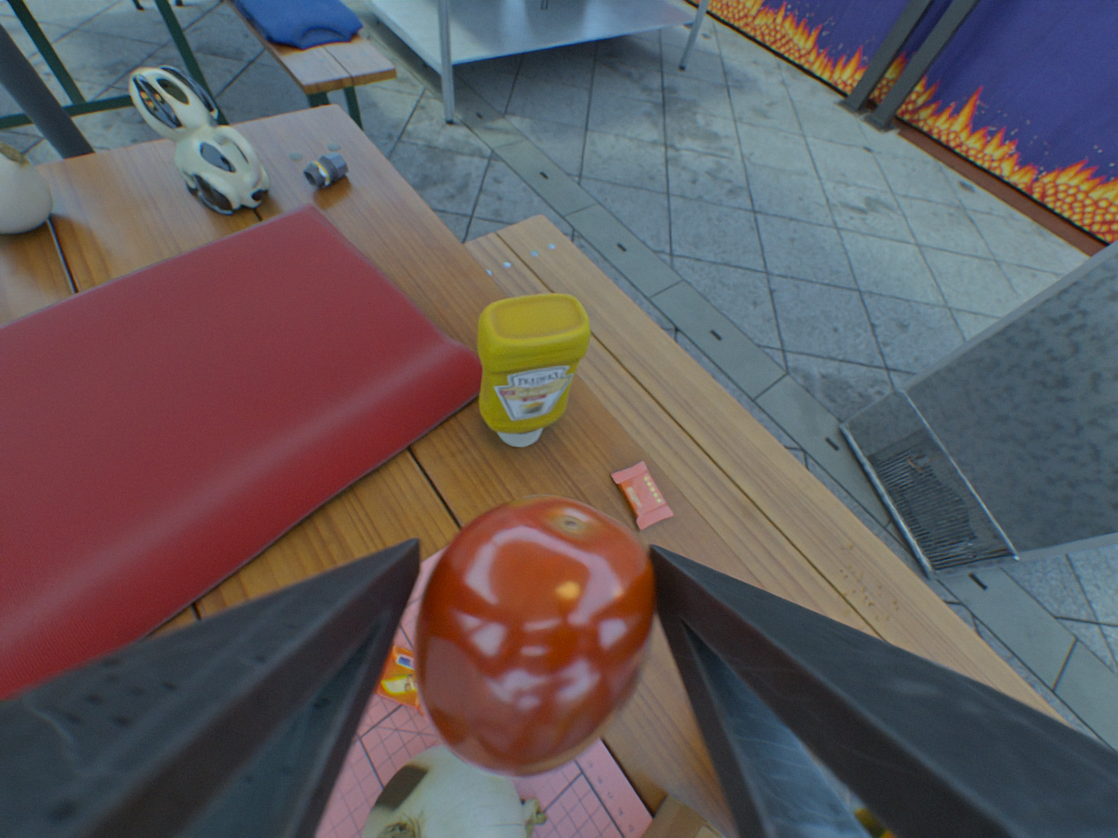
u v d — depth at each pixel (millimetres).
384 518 340
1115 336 799
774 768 66
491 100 2137
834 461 1353
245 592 303
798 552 685
